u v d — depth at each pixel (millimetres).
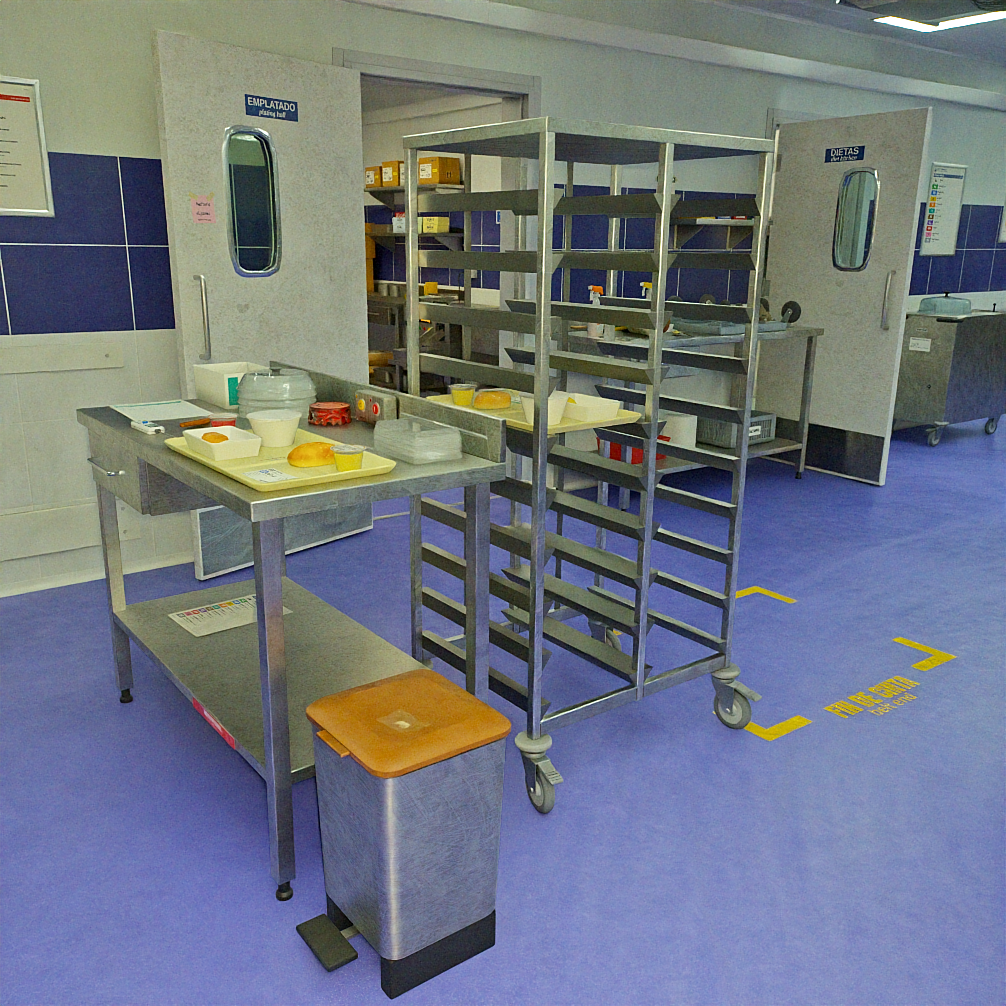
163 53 3450
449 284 7982
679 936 1996
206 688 2388
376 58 4262
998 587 4049
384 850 1725
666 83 5308
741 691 2777
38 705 2935
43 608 3689
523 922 2029
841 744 2764
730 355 6131
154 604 2926
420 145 2384
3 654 3286
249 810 2410
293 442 2292
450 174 7517
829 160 5641
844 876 2193
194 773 2572
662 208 2260
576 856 2245
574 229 5146
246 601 2954
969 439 7095
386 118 8266
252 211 4085
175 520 4179
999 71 7221
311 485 1931
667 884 2154
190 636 2696
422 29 4371
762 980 1884
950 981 1894
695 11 5319
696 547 2790
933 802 2489
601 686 3097
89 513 3937
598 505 2664
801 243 5875
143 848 2260
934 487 5690
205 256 3718
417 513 2694
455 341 6893
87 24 3575
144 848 2260
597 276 5316
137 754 2664
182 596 2993
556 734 2793
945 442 6980
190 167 3605
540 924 2023
